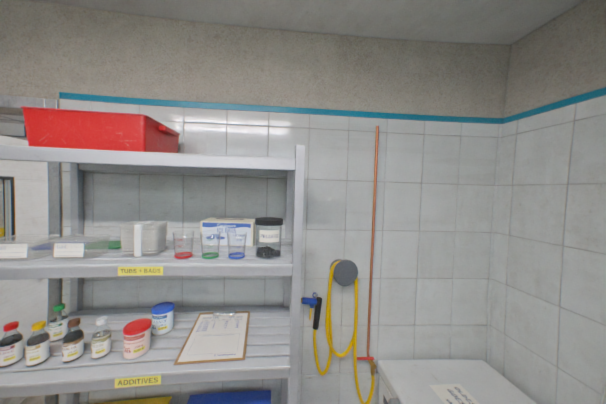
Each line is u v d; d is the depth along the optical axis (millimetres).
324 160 1167
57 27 1053
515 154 1168
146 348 808
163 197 1112
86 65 1068
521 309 1134
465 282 1259
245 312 1075
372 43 1169
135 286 1120
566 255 976
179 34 1093
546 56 1075
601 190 885
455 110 1220
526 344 1116
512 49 1218
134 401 1064
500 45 1223
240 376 752
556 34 1045
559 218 998
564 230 986
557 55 1036
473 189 1239
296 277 750
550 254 1026
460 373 1136
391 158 1195
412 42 1185
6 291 1743
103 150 688
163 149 890
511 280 1175
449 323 1262
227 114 1119
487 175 1242
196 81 1108
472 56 1214
